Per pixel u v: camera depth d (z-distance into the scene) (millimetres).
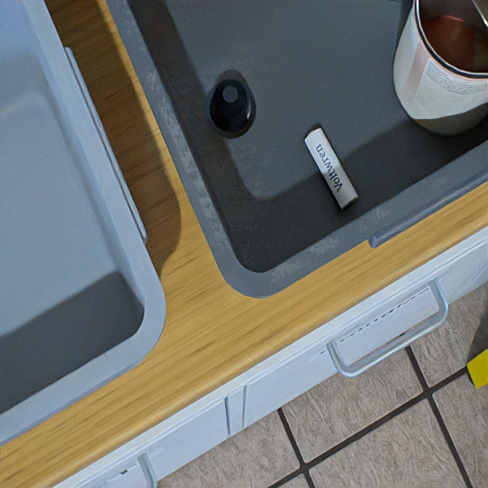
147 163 797
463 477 1645
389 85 800
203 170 790
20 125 797
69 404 750
